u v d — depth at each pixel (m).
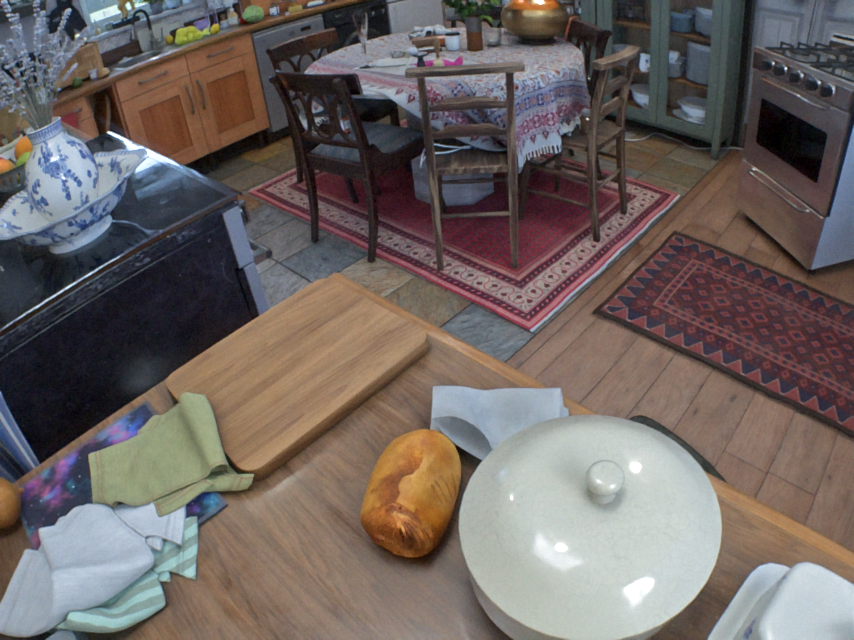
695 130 3.103
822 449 1.449
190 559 0.471
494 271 2.371
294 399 0.605
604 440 0.390
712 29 2.653
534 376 1.880
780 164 2.106
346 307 0.726
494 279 2.326
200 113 3.366
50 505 0.519
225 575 0.459
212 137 3.506
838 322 1.875
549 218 2.676
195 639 0.406
